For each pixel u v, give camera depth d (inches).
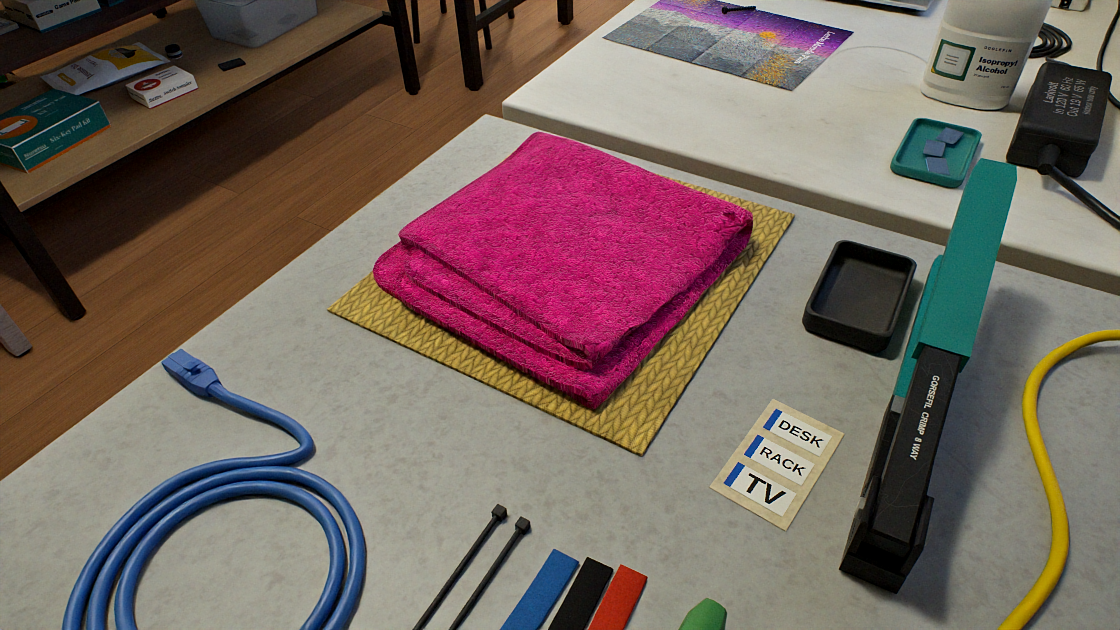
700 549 12.15
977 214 13.89
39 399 54.80
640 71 24.19
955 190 18.98
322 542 12.46
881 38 25.30
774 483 12.95
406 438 13.94
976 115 21.54
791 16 26.82
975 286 12.97
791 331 15.61
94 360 57.46
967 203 14.07
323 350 15.64
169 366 15.01
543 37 96.38
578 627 11.23
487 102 84.60
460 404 14.48
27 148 58.45
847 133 21.08
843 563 11.60
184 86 67.43
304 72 91.31
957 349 12.30
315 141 79.65
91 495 13.28
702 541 12.25
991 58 20.69
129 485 13.40
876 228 17.98
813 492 12.85
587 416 14.06
